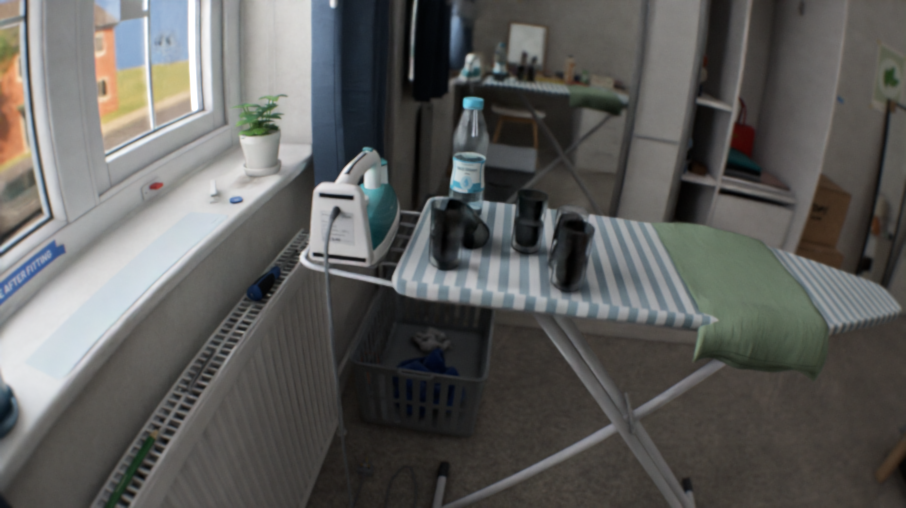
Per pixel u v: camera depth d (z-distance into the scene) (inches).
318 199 26.31
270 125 37.28
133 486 19.51
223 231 29.66
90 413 18.89
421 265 28.57
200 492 24.04
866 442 54.13
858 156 78.16
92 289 22.30
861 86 70.21
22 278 20.25
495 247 31.08
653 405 37.02
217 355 27.71
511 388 68.98
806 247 73.22
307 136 45.90
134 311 21.21
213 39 37.58
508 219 34.98
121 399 21.61
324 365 47.37
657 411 64.95
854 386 66.78
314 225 27.16
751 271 30.40
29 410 14.12
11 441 12.45
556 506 51.23
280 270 36.06
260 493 32.53
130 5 26.25
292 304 37.47
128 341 22.30
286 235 43.39
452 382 55.26
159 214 31.06
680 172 67.41
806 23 57.51
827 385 67.81
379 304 67.90
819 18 53.09
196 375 25.65
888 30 60.97
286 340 36.57
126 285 22.88
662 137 64.83
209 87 39.50
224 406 27.27
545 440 60.44
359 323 74.28
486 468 56.22
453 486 53.63
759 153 80.37
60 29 19.16
